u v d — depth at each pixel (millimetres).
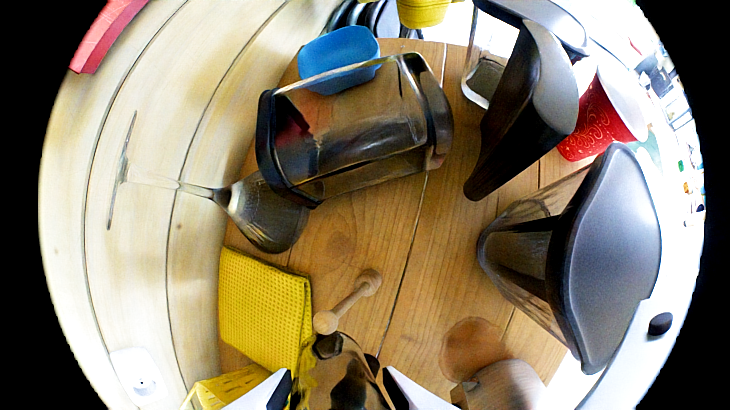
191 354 158
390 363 164
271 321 186
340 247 194
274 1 166
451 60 201
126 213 91
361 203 196
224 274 209
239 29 149
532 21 55
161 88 97
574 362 595
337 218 199
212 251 216
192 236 182
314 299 192
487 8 72
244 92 207
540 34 52
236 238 226
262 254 213
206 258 206
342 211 199
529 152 65
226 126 200
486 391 103
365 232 191
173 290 150
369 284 157
